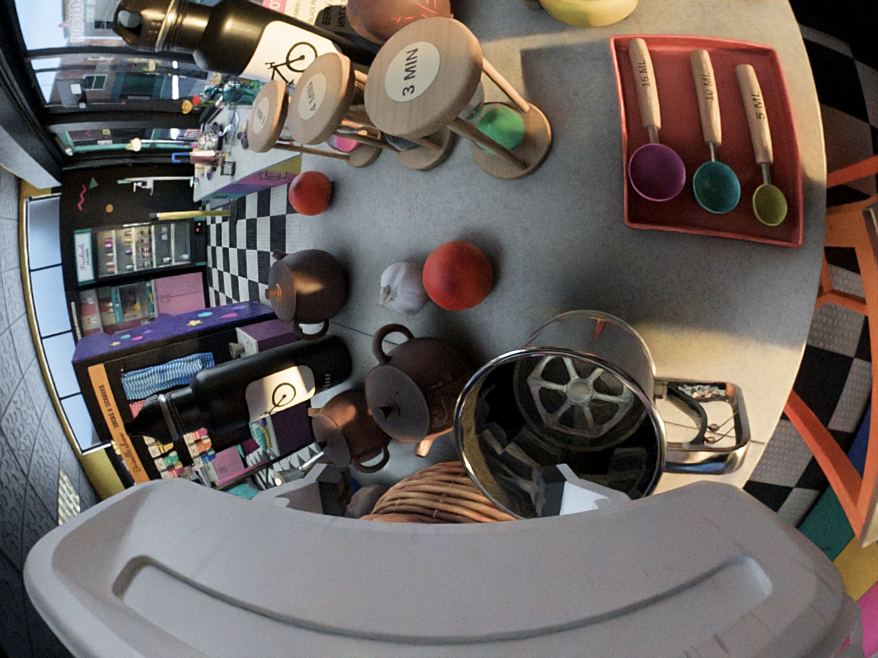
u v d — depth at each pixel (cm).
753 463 15.1
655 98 14.4
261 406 28.1
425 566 5.4
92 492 206.2
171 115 171.3
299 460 284.2
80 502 153.6
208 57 14.4
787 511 60.2
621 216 19.3
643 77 14.3
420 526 7.0
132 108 133.6
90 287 230.2
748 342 15.2
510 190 23.6
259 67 18.3
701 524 5.1
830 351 52.1
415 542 6.2
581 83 18.3
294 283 29.9
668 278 18.2
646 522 6.0
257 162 128.9
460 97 11.2
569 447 20.1
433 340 26.8
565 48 18.0
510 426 20.2
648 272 19.0
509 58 20.7
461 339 28.9
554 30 17.9
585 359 11.3
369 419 32.6
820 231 10.4
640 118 16.4
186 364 155.3
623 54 15.5
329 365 35.8
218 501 6.4
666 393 16.1
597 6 13.2
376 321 34.9
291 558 5.0
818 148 8.8
